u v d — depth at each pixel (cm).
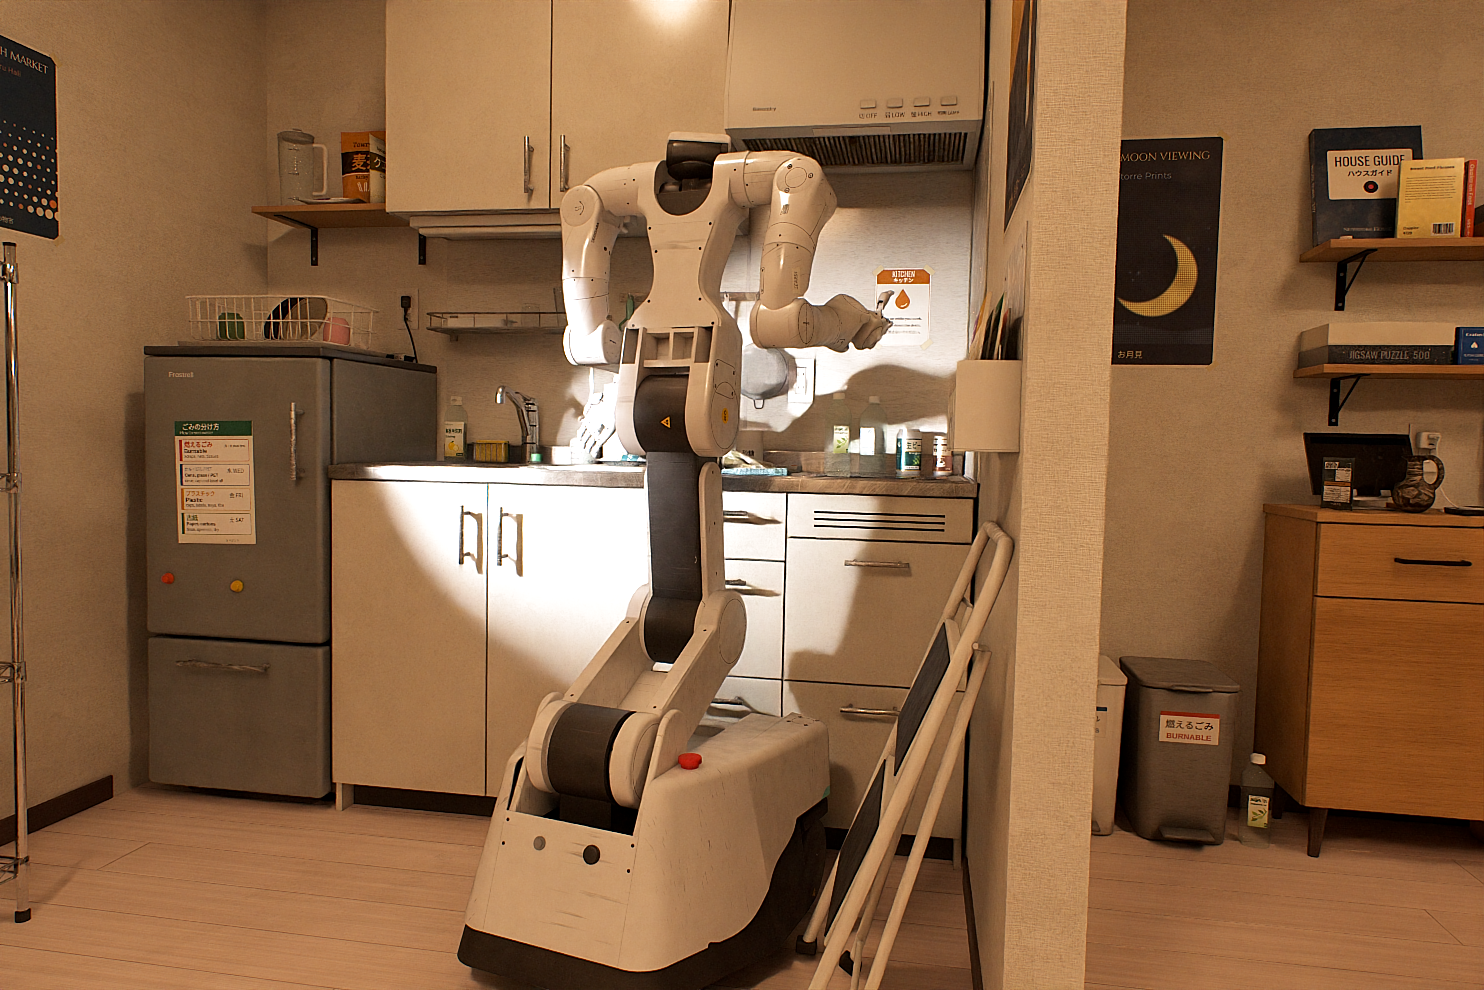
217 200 278.8
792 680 219.5
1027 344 123.7
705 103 239.3
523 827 163.4
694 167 186.7
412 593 233.8
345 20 292.2
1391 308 246.3
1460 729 216.1
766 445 275.8
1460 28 240.4
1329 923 195.5
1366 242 229.1
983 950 160.7
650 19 240.6
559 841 160.3
